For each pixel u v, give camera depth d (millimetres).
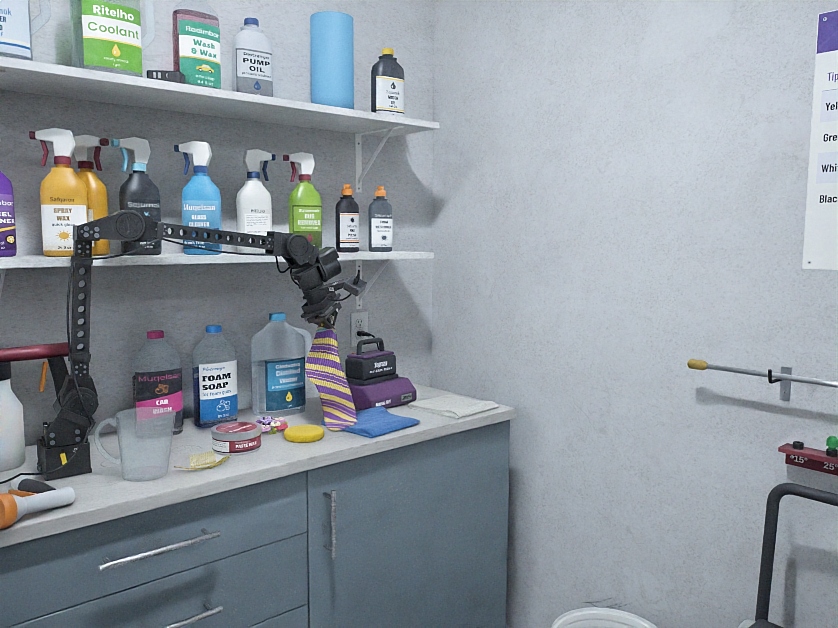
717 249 1742
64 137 1552
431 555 1932
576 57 2015
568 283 2089
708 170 1745
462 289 2429
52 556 1283
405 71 2383
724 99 1704
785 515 1661
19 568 1248
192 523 1459
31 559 1260
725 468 1764
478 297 2373
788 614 1671
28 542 1255
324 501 1677
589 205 2015
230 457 1613
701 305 1783
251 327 2080
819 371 1584
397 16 2342
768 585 1567
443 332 2516
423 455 1881
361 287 1709
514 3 2172
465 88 2354
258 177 1919
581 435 2090
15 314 1667
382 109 2141
